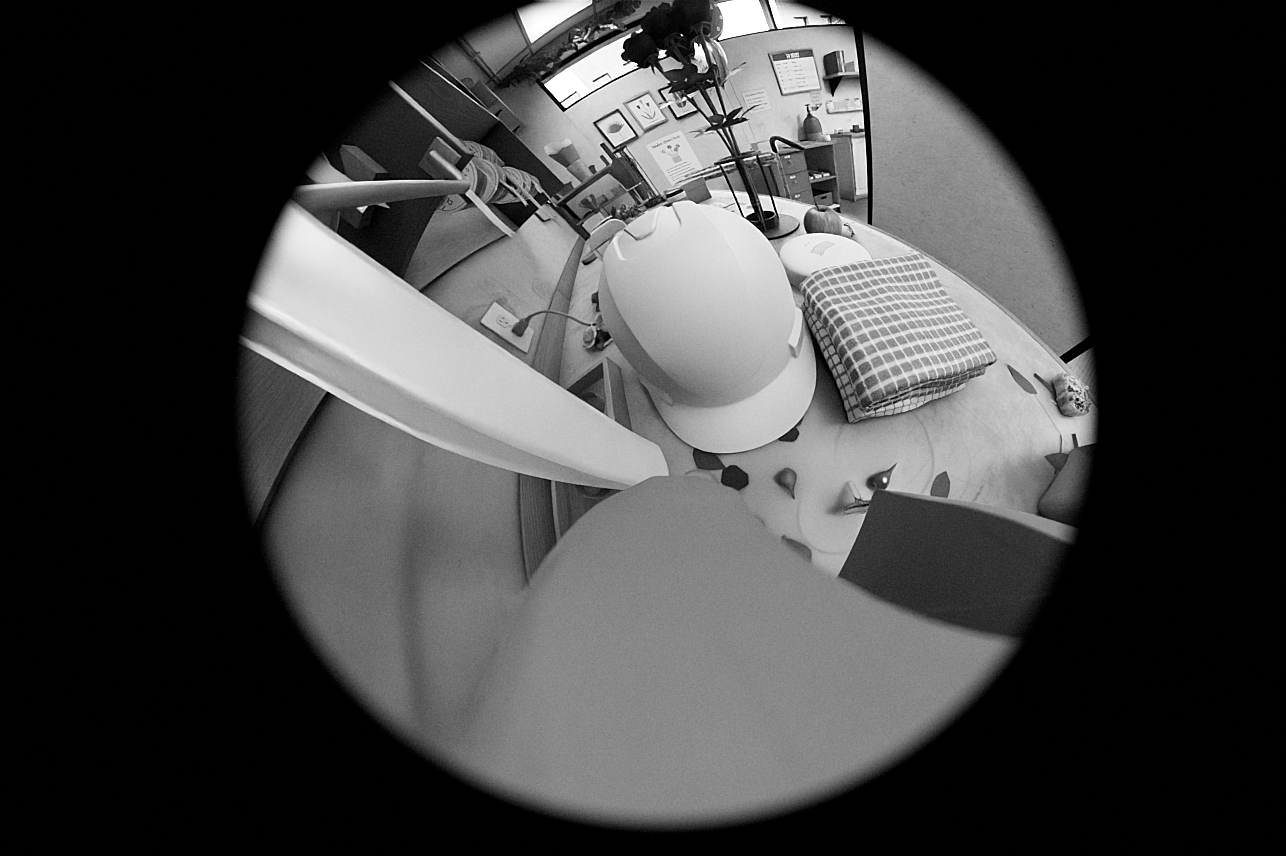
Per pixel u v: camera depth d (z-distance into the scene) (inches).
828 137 23.77
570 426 3.34
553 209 40.38
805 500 6.07
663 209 5.48
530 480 10.52
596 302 18.74
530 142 27.94
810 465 6.45
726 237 4.63
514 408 2.46
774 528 6.20
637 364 7.46
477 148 5.92
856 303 5.02
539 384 3.13
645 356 6.62
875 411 4.95
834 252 7.28
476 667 2.33
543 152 33.05
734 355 5.48
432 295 7.75
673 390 7.78
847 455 5.84
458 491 6.65
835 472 5.87
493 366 2.35
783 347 6.42
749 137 37.92
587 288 24.50
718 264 4.36
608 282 5.69
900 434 4.86
